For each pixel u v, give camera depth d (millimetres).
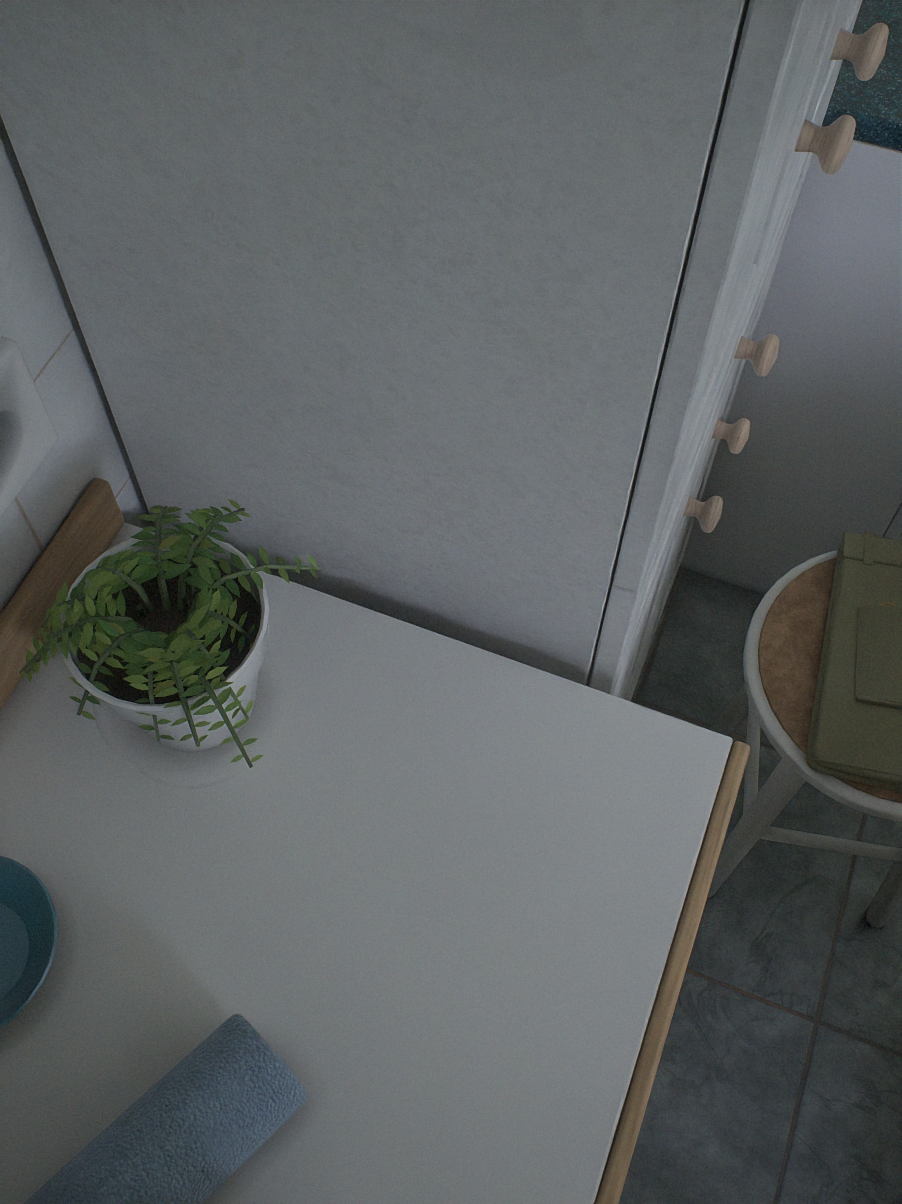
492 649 862
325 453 735
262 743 770
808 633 1237
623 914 715
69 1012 685
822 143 714
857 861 1579
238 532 864
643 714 782
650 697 1698
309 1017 684
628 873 728
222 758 764
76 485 802
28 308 688
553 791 754
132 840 736
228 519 722
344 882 724
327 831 740
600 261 525
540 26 445
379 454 713
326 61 495
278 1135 653
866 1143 1408
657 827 743
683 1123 1416
